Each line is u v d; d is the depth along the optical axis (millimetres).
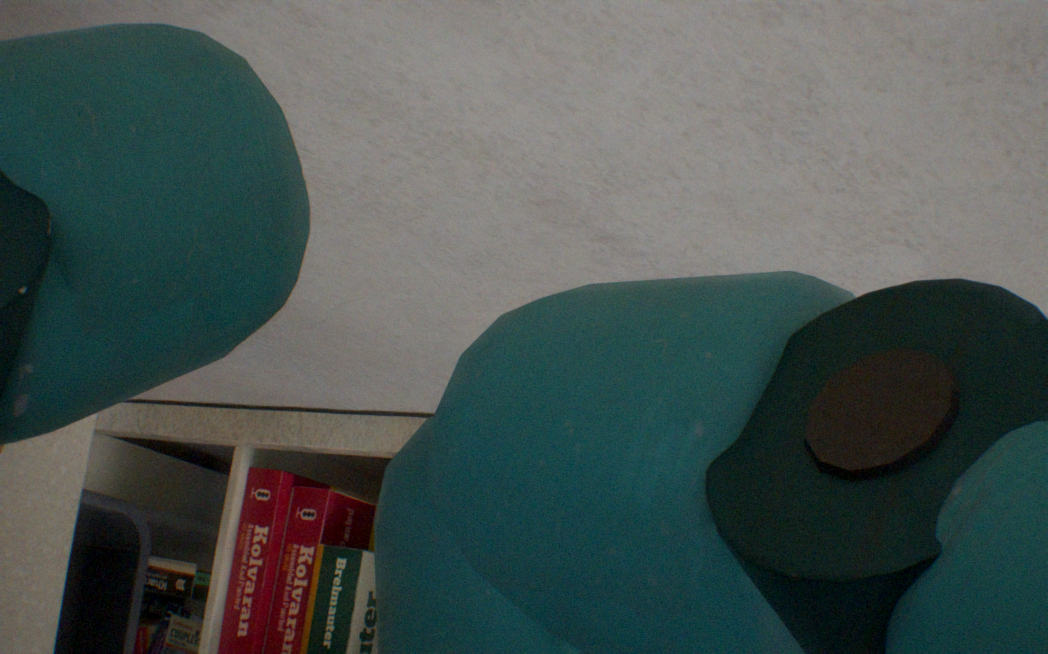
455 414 65
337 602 1014
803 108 380
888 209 444
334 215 549
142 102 60
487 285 617
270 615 1049
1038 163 384
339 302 691
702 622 55
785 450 52
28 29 399
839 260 504
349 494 1152
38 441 434
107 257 56
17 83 55
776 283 60
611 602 58
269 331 788
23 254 51
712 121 400
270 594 1056
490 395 64
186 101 63
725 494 52
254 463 1108
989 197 417
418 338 743
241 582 1063
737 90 376
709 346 56
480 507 62
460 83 402
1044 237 442
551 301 67
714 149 421
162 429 1121
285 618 1040
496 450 62
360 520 1094
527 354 64
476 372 66
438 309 674
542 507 59
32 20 392
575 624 61
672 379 56
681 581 55
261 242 66
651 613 57
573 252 548
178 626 1225
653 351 58
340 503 1072
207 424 1091
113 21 387
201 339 66
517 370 63
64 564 442
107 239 56
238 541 1079
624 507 56
